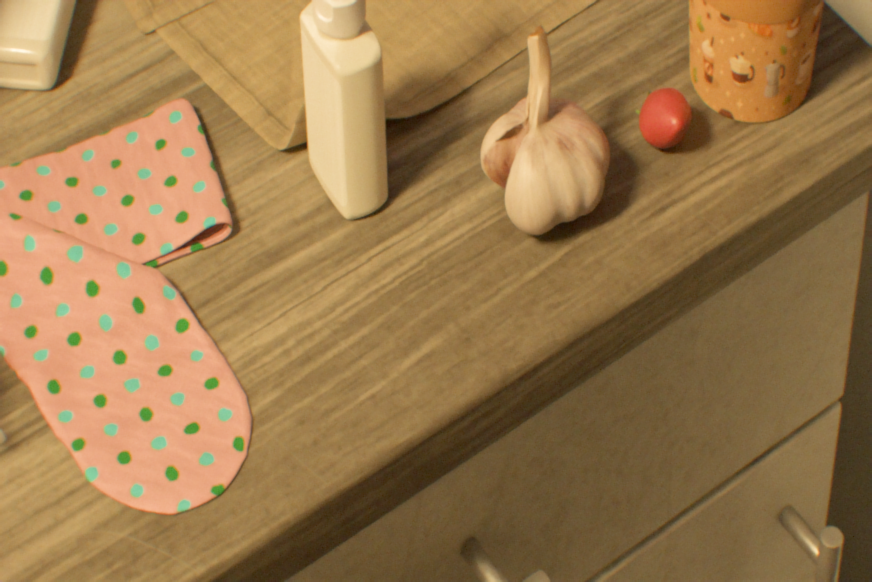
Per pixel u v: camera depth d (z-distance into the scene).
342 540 0.928
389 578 1.002
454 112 1.039
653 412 1.068
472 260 0.983
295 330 0.960
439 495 0.993
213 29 1.075
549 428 1.020
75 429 0.925
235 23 1.077
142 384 0.939
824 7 1.079
